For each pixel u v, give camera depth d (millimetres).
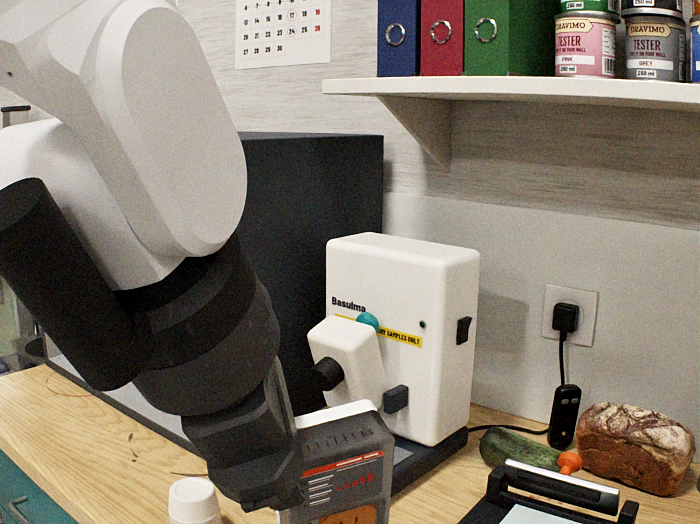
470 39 707
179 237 238
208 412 320
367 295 854
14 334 2367
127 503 747
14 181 253
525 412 992
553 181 914
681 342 813
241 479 350
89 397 1047
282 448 359
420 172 1059
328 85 840
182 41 228
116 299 262
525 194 946
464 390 859
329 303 905
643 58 630
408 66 766
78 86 190
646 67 630
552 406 877
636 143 823
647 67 629
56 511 874
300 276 949
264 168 859
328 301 905
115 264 260
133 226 238
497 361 1011
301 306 961
